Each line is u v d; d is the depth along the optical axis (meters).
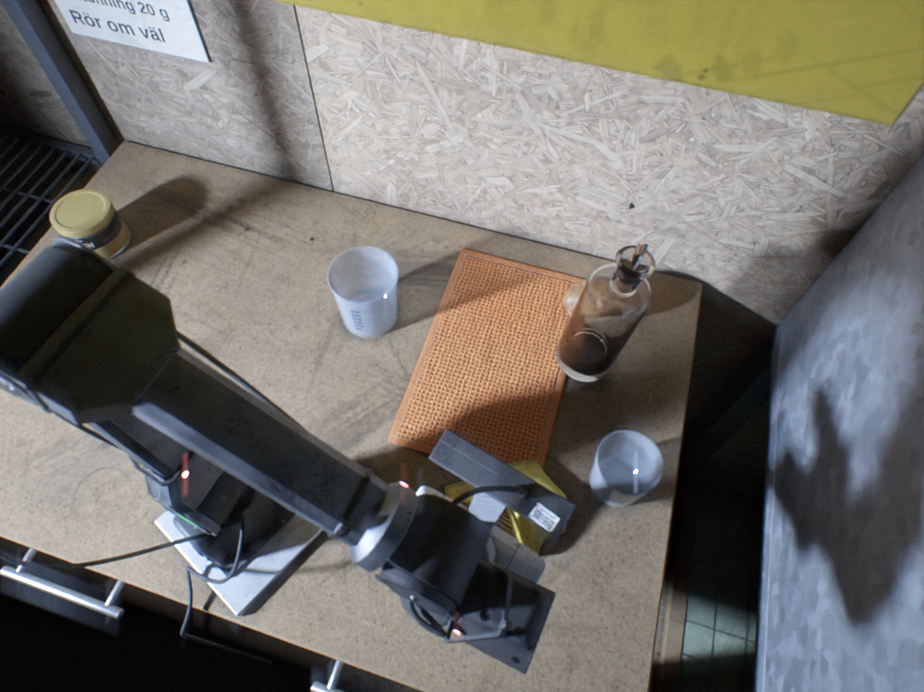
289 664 1.443
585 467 0.760
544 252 0.930
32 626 1.479
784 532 0.725
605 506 0.735
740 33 0.323
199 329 0.856
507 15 0.353
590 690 0.638
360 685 1.422
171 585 0.687
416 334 0.855
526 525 0.709
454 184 0.900
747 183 0.747
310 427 0.783
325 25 0.746
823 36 0.312
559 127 0.763
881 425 0.587
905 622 0.482
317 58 0.789
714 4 0.315
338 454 0.391
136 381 0.347
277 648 1.459
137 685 1.418
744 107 0.670
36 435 0.775
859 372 0.654
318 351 0.840
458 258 0.919
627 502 0.738
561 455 0.767
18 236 1.449
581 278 0.906
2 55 0.970
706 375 1.099
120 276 0.363
